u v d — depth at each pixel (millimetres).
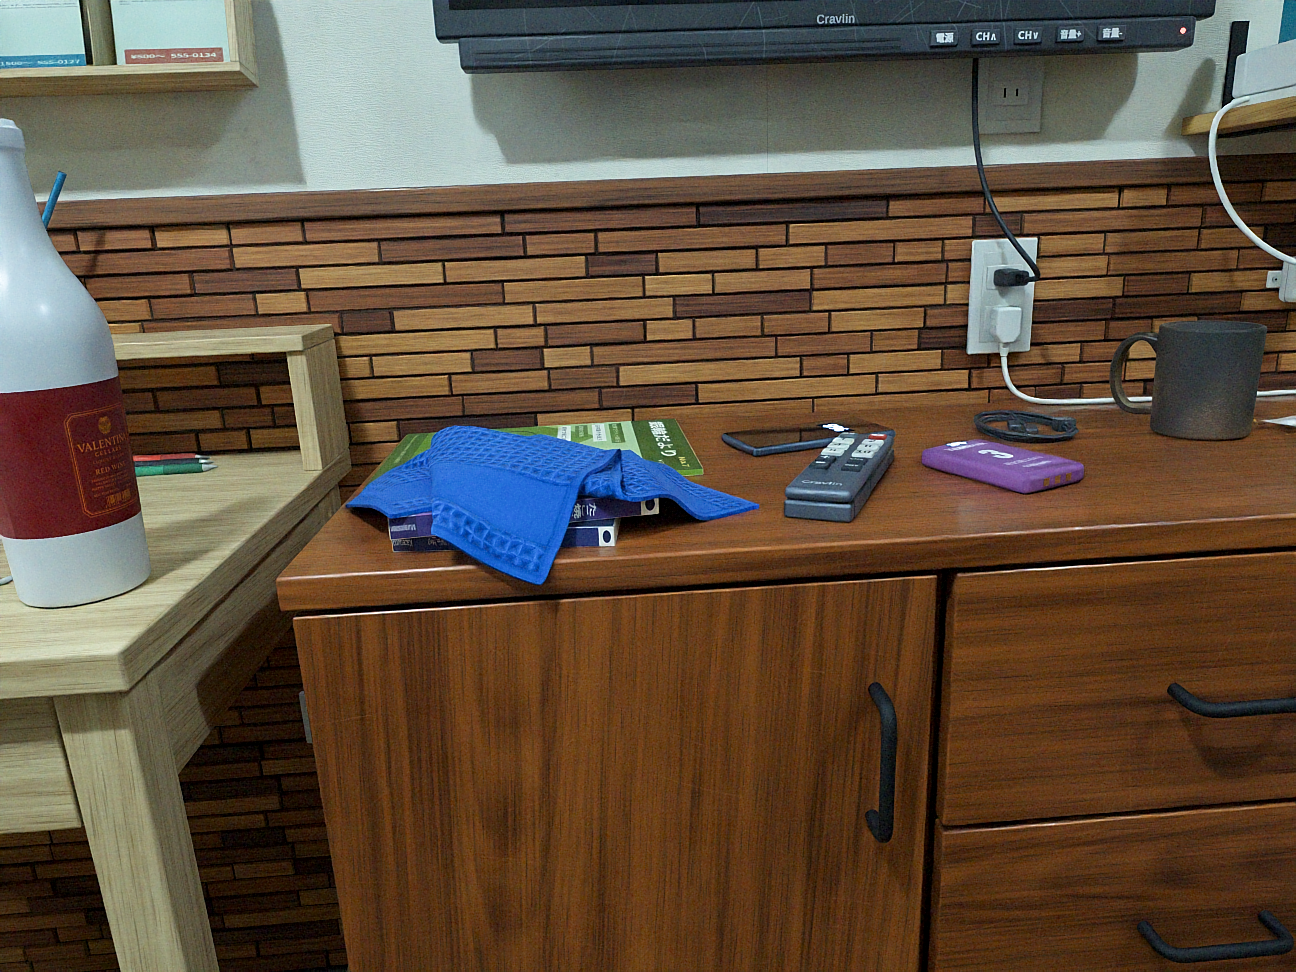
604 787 609
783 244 931
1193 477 678
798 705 603
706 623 582
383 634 568
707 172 912
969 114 915
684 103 892
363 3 849
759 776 616
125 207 868
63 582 538
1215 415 772
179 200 870
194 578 585
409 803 602
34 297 503
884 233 933
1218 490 644
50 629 514
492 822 610
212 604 599
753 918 647
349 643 568
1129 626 605
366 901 620
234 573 637
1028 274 908
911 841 639
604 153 900
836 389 974
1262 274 974
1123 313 974
